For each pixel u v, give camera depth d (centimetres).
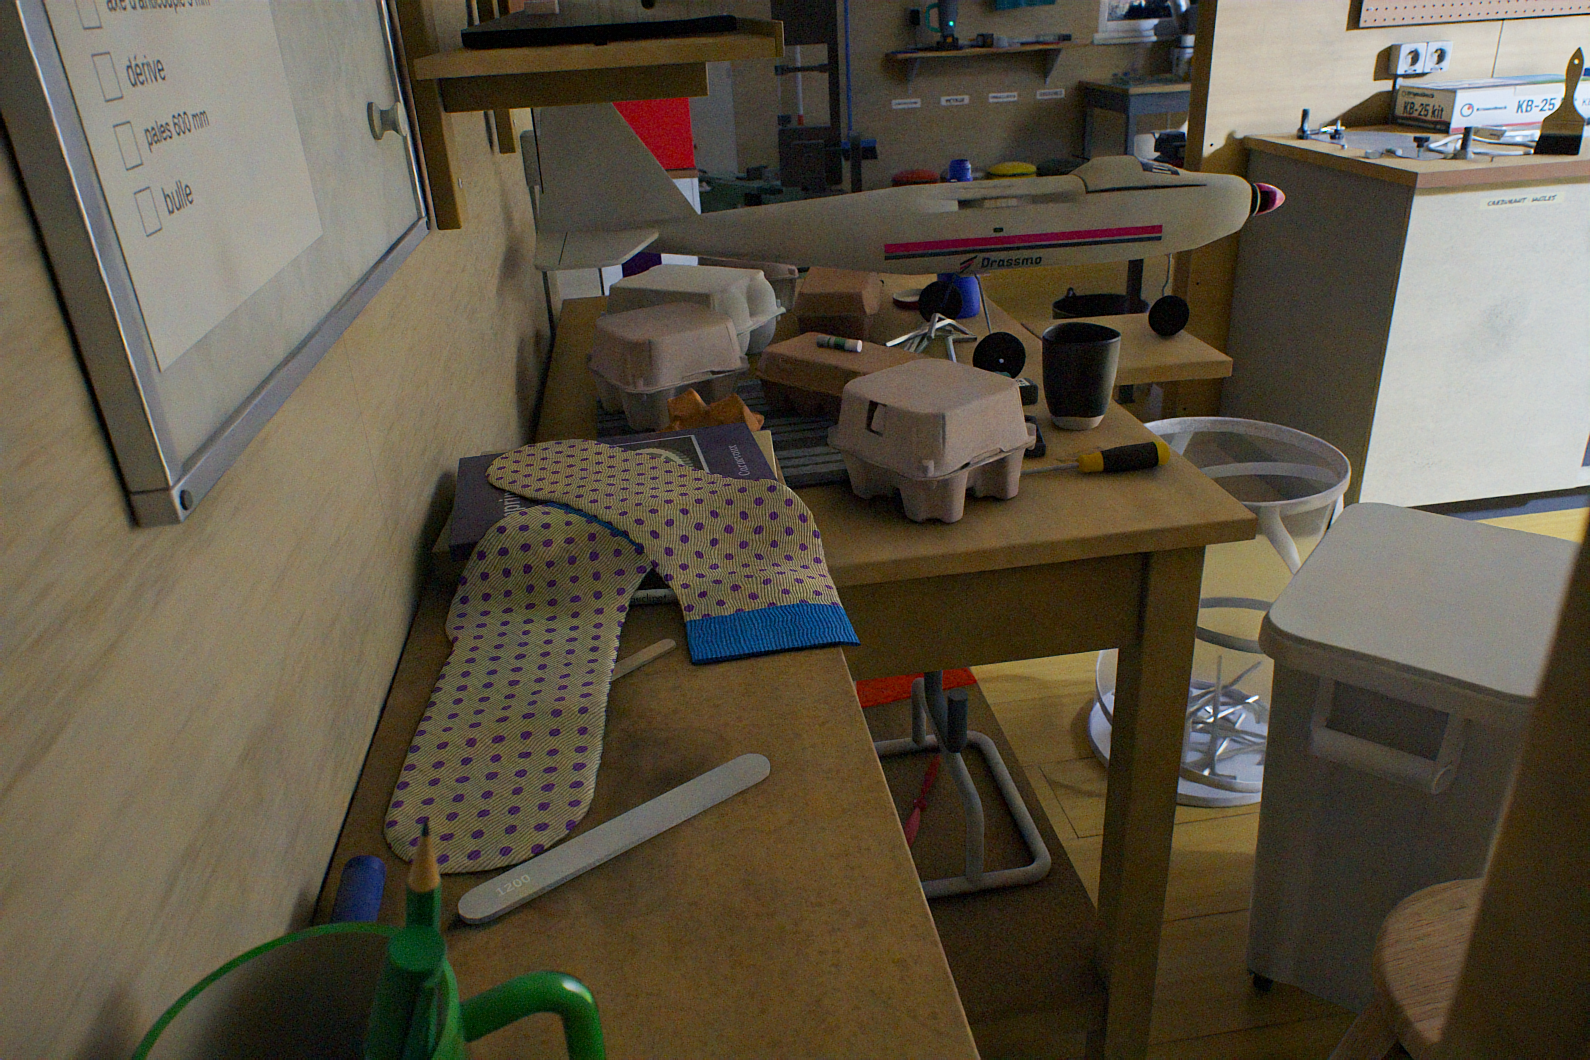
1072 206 138.6
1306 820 131.1
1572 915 11.7
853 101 575.1
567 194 133.0
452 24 106.7
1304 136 271.2
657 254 164.0
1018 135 594.4
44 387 29.8
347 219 58.0
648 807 49.2
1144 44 584.2
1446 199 229.2
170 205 36.4
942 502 100.7
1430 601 126.0
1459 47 285.2
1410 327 240.2
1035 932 136.7
